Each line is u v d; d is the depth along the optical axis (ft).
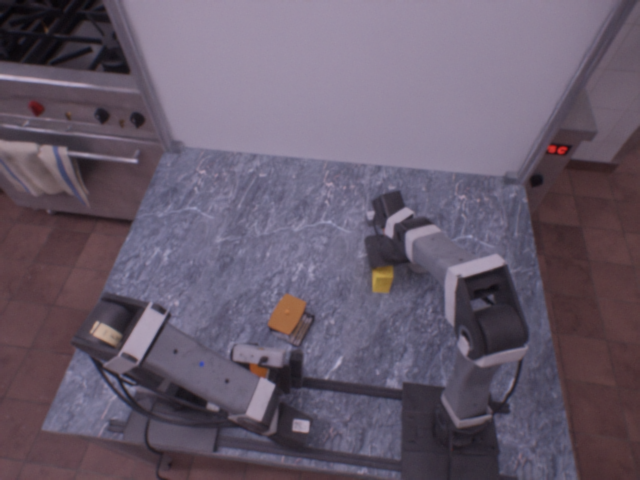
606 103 6.784
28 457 5.346
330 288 3.653
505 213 4.086
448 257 2.238
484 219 4.047
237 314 3.524
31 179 5.773
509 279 2.009
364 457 2.895
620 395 5.752
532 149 3.961
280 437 2.419
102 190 6.098
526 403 3.150
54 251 6.956
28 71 4.676
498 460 2.948
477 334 1.948
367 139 4.154
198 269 3.752
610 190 7.657
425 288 3.655
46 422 3.078
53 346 6.103
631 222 7.281
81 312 6.383
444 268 2.167
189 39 3.518
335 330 3.450
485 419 2.518
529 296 3.616
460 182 4.294
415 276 3.717
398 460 2.886
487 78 3.473
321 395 3.177
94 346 1.870
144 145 5.198
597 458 5.344
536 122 3.760
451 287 2.037
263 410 2.148
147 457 4.531
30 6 5.319
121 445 3.924
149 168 5.542
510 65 3.360
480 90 3.570
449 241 2.401
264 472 5.250
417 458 2.875
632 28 5.832
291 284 3.674
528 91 3.525
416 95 3.684
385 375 3.257
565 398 5.728
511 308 2.023
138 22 3.453
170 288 3.652
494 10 3.040
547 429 3.056
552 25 3.077
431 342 3.398
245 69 3.683
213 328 3.458
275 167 4.400
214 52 3.587
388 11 3.135
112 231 7.169
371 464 2.872
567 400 5.718
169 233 3.957
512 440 3.016
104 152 5.415
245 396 2.124
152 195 4.199
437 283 3.681
